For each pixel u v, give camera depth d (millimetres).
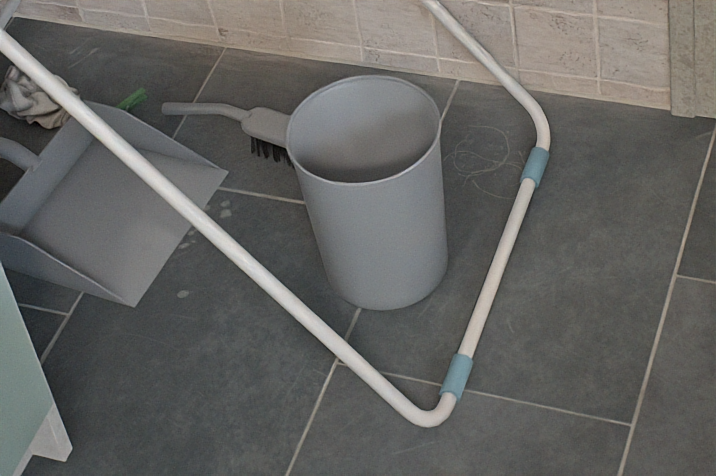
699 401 1837
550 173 2112
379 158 2031
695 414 1826
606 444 1813
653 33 2097
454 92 2245
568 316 1944
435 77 2269
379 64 2298
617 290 1963
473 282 2000
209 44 2383
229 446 1877
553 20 2140
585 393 1864
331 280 2002
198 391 1938
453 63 2249
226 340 1987
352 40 2287
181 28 2388
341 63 2316
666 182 2075
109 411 1935
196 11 2355
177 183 2183
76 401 1953
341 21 2271
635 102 2180
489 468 1810
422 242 1930
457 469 1815
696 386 1852
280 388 1925
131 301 2049
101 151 2247
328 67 2313
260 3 2301
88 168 2226
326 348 1958
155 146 2222
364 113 1989
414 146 1995
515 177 2115
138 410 1931
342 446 1856
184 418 1913
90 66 2384
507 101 2217
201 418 1910
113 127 2237
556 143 2149
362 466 1834
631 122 2158
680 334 1905
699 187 2064
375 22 2249
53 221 2164
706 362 1873
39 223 2165
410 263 1939
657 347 1897
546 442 1825
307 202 1921
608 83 2177
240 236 2106
